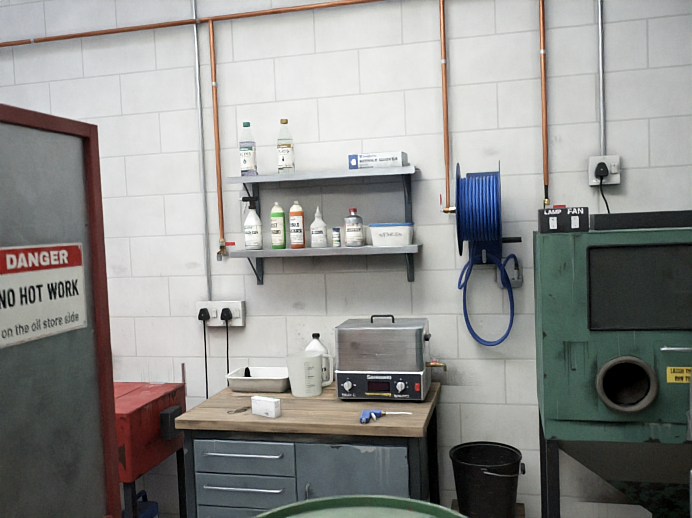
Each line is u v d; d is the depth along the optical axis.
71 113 3.323
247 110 3.104
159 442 2.863
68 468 1.287
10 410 1.142
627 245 2.145
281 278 3.118
